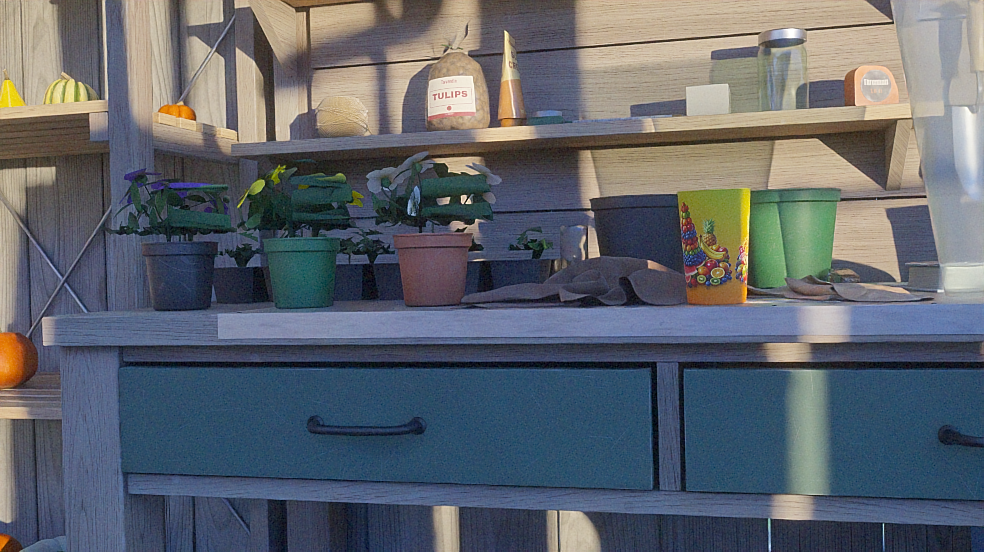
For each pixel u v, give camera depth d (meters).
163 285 1.266
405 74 1.748
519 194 1.701
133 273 1.478
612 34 1.655
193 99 1.979
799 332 0.985
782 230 1.290
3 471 2.112
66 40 2.050
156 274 1.268
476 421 1.095
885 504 1.007
